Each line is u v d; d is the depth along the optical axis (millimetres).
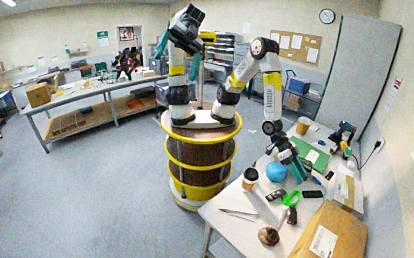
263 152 2126
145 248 986
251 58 643
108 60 5037
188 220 1252
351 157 788
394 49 588
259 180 676
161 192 1504
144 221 1200
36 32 2870
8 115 2752
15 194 1045
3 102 2221
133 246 983
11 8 1754
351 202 424
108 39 4671
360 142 952
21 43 2656
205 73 4882
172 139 1223
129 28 7634
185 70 5890
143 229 1131
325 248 287
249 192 618
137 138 2299
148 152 2038
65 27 3469
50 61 3587
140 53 8216
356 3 1598
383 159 468
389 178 356
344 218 355
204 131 938
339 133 922
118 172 1677
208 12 4304
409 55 407
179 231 1153
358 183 499
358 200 425
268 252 391
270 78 574
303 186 629
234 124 1024
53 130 1851
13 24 2231
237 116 1126
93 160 1794
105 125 2577
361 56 807
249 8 3300
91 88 2074
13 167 1362
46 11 2796
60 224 974
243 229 473
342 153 829
